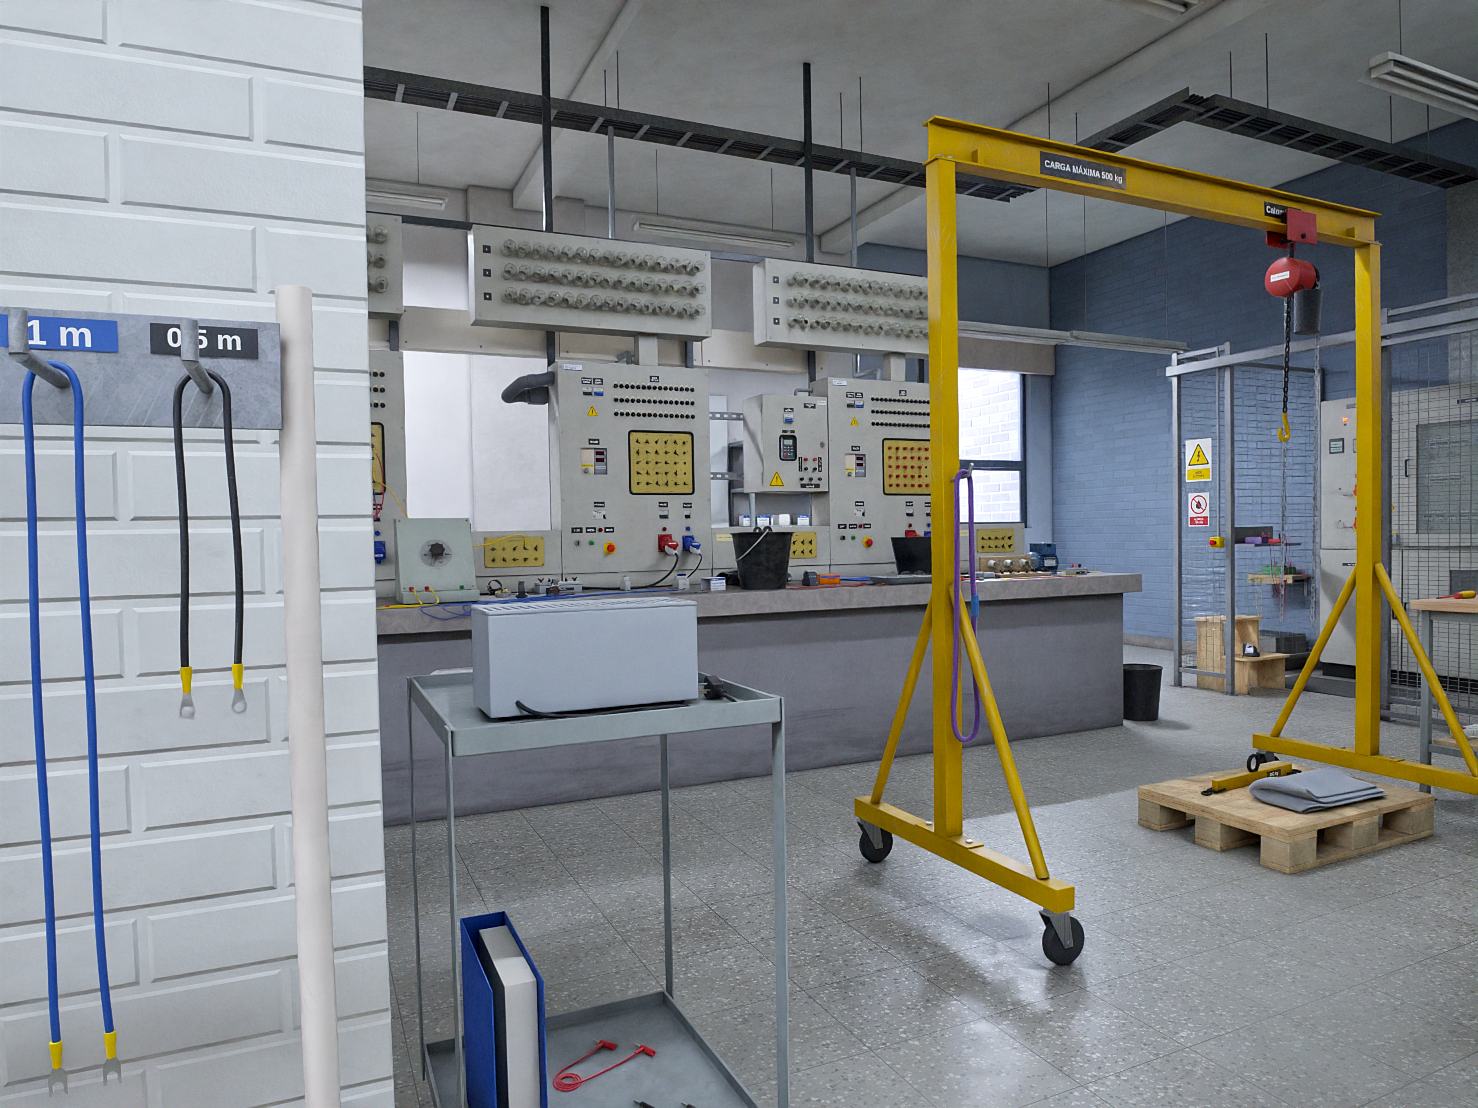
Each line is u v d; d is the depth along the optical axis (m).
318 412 0.953
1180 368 6.301
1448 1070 1.847
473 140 6.303
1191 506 6.322
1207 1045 1.975
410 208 7.039
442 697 1.613
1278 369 6.860
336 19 0.951
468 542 3.973
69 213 0.859
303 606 0.712
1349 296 6.861
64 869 0.869
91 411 0.647
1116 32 5.039
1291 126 5.128
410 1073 1.930
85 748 0.874
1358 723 3.575
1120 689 5.229
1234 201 3.196
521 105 4.750
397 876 3.083
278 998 0.948
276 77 0.929
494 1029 1.449
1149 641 8.625
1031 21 4.924
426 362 7.114
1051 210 7.897
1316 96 5.802
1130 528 8.798
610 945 2.537
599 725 1.291
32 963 0.859
